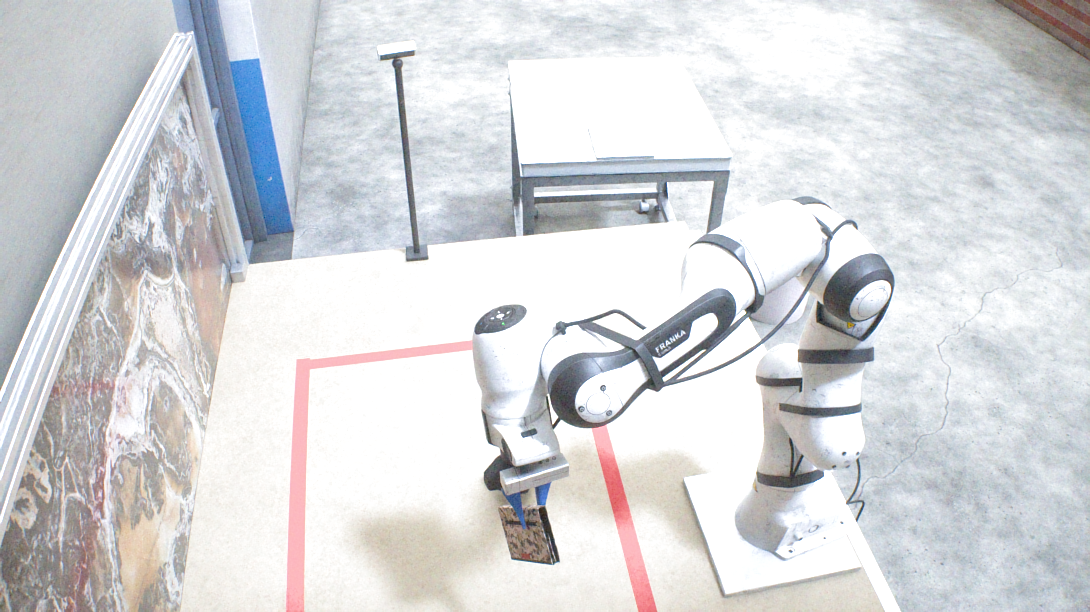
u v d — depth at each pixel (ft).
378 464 5.580
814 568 4.856
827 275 3.506
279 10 13.155
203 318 6.092
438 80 17.052
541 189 13.651
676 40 18.816
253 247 12.389
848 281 3.418
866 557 4.963
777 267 3.386
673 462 5.591
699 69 17.516
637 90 10.694
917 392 9.981
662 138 9.663
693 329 3.260
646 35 19.037
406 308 6.866
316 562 4.962
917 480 8.902
